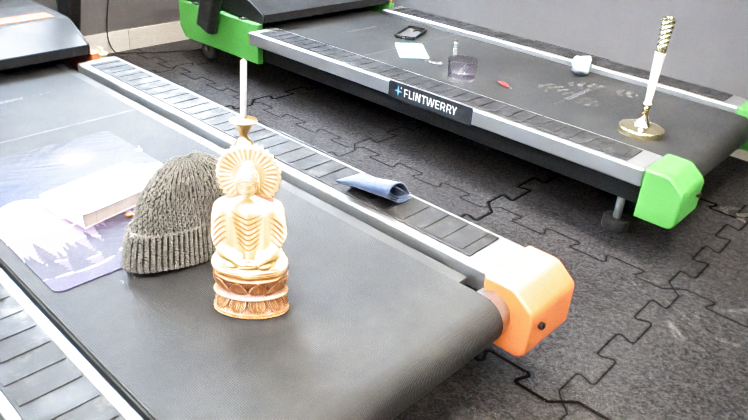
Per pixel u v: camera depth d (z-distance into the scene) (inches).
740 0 80.71
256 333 37.65
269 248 37.29
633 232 67.31
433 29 102.21
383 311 40.18
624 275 60.23
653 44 89.80
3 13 78.28
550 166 69.87
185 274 42.16
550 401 45.75
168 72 101.94
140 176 51.12
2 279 39.58
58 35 75.93
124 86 70.33
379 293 41.75
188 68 104.19
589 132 66.65
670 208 59.04
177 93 68.92
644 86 84.69
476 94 74.56
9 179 51.48
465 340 39.33
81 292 39.81
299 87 99.39
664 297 57.55
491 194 72.68
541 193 73.68
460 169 77.78
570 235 65.97
